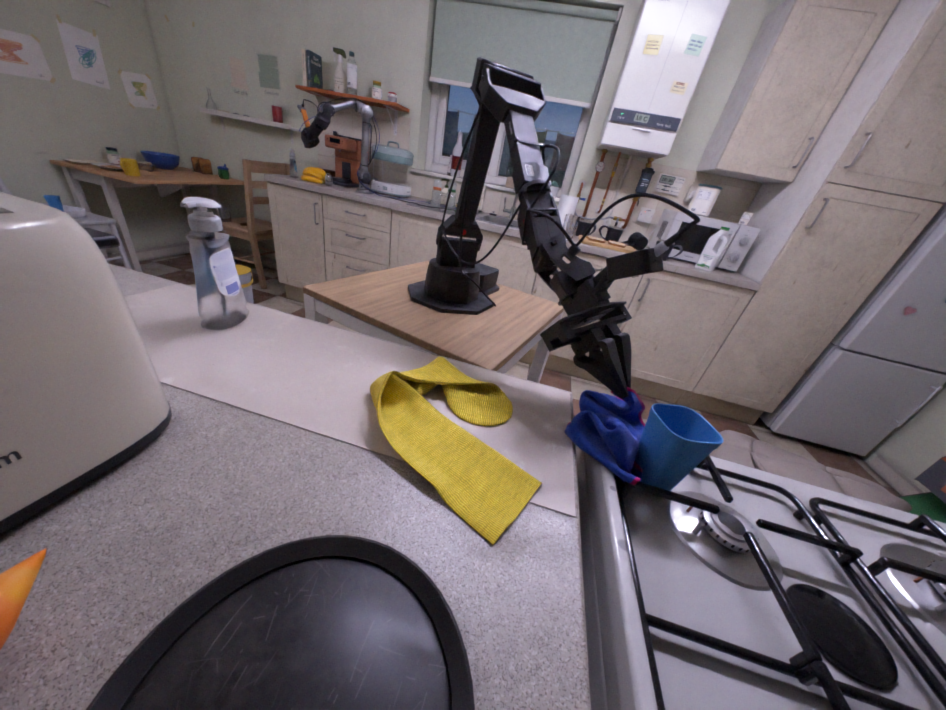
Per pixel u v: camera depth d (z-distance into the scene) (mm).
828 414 2007
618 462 370
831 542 336
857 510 416
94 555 218
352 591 212
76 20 2128
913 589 345
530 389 481
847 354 1836
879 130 1443
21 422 207
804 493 449
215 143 2775
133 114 2523
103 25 2248
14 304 192
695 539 351
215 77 2536
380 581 219
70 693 166
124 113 2472
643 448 389
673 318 2000
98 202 2465
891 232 1586
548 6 1940
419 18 2086
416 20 2094
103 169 2191
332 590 210
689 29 1635
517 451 367
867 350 1804
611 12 1890
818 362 1956
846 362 1855
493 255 2087
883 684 262
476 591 239
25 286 195
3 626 164
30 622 186
